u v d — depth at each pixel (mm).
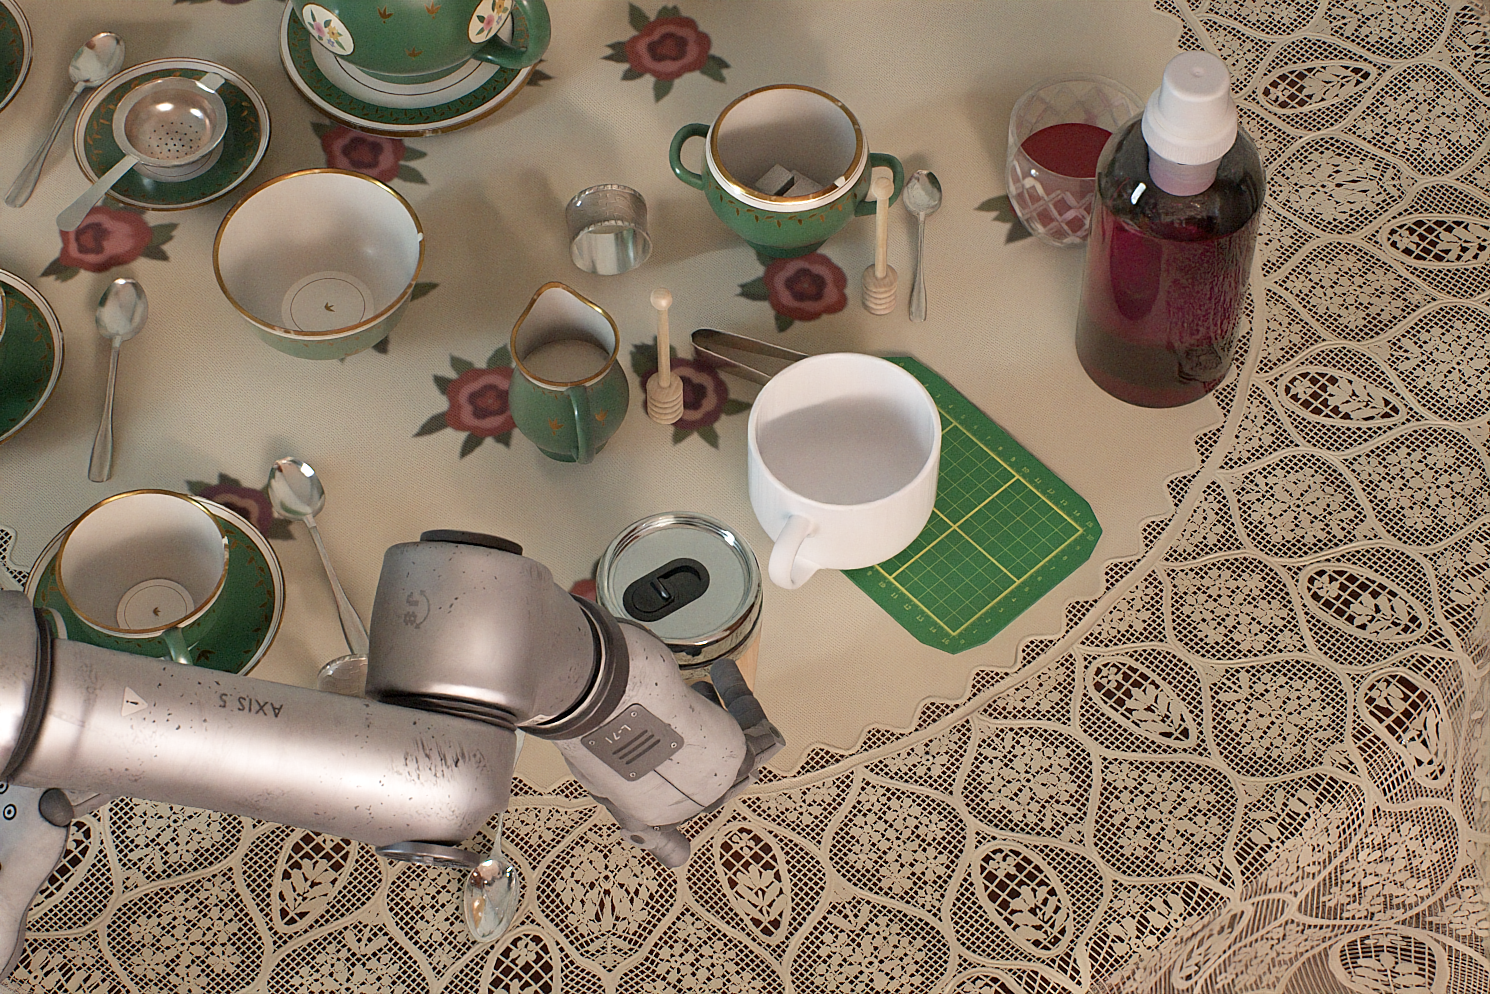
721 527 1843
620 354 2121
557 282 2038
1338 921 2039
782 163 2178
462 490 2068
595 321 2039
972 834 1944
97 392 2105
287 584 2033
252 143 2192
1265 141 2209
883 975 1897
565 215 2146
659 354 2050
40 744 1444
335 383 2109
